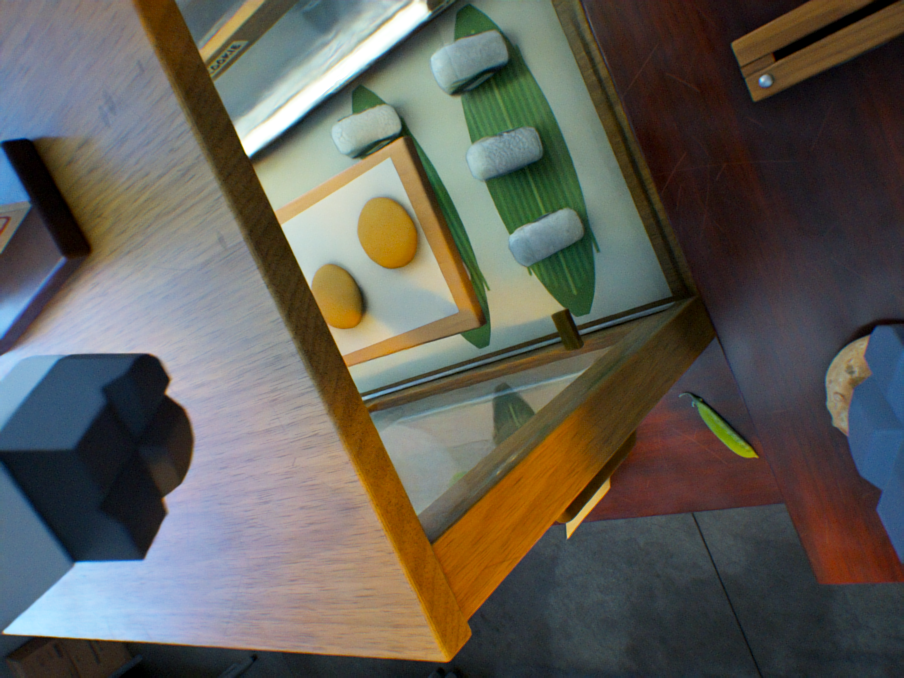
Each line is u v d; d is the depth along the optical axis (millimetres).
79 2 322
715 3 485
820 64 432
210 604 458
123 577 525
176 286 356
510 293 784
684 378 746
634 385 536
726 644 1956
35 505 74
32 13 345
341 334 630
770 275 526
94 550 78
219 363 358
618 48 531
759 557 1808
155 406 82
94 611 586
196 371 372
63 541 78
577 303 740
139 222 355
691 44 502
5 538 72
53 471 70
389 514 331
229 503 400
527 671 2464
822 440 546
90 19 321
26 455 69
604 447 486
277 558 391
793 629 1823
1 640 4361
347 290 594
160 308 371
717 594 1917
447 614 342
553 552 2203
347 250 590
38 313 450
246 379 349
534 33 667
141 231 357
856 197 477
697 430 758
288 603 401
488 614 2477
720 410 736
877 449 73
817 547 578
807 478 563
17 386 77
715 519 1842
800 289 517
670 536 1938
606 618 2173
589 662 2279
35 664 4223
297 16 2050
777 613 1833
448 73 652
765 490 738
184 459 88
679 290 674
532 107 694
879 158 462
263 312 323
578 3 636
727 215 528
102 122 344
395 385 939
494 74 704
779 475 575
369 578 348
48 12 338
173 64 307
